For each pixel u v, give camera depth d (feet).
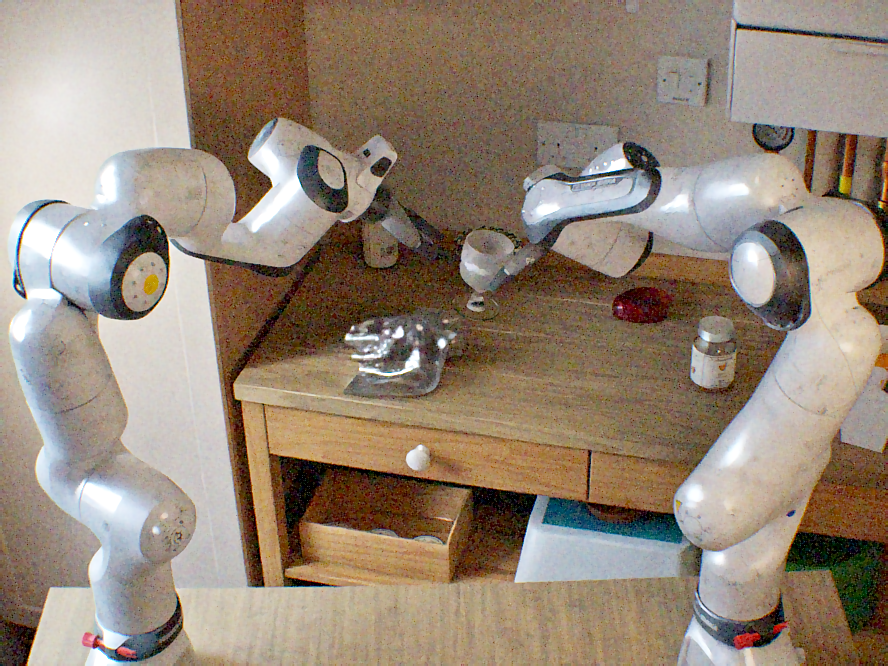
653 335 7.845
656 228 5.604
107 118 6.983
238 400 7.932
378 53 8.194
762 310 4.988
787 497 5.597
